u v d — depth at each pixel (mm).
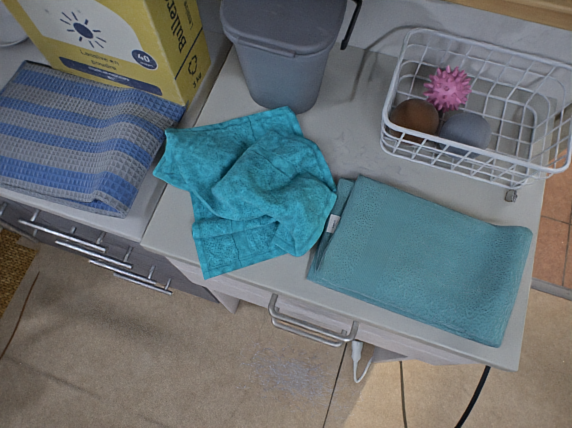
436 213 564
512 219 582
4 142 662
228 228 562
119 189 603
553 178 1582
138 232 636
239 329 1414
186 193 601
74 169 646
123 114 651
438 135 621
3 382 1368
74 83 715
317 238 540
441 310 524
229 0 503
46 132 671
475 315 505
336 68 670
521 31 566
